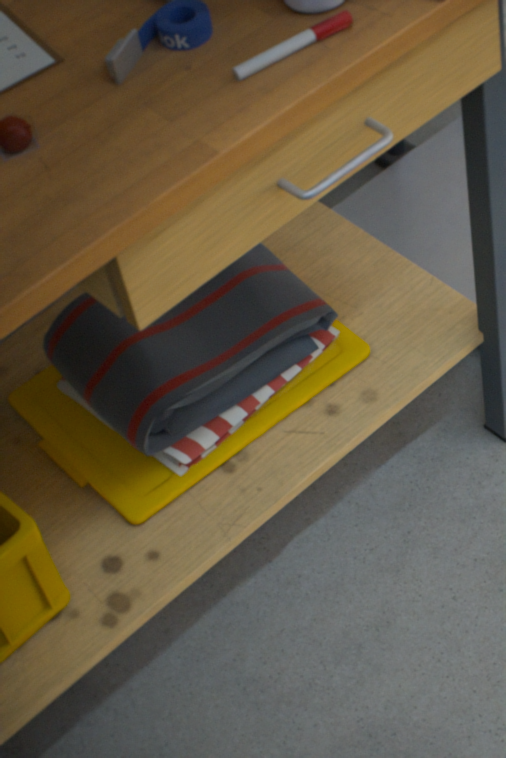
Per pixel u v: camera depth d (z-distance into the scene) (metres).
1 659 1.885
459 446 2.334
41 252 1.414
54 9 1.623
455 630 2.157
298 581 2.211
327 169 1.632
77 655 1.901
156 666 2.141
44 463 2.070
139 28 1.595
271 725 2.084
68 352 2.056
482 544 2.235
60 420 2.091
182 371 2.001
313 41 1.561
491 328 2.142
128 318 1.554
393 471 2.313
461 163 2.561
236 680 2.125
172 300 1.565
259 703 2.103
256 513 2.011
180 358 2.016
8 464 2.072
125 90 1.539
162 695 2.115
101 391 2.019
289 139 1.558
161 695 2.115
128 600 1.944
